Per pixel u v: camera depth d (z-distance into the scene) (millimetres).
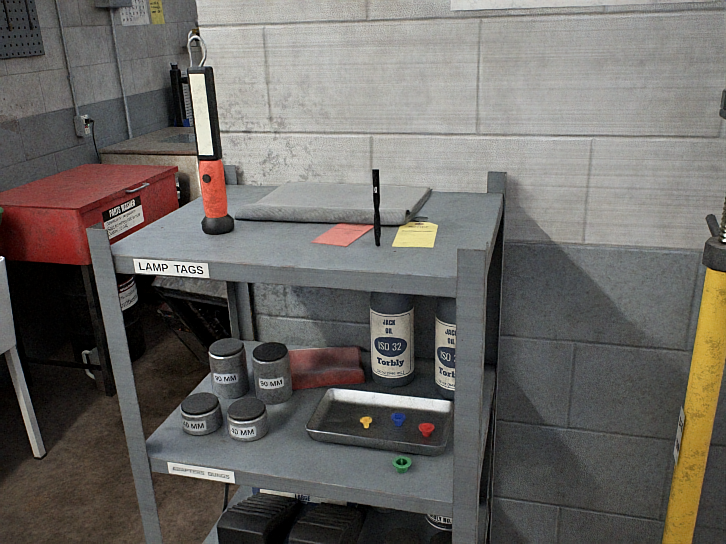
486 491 1488
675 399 1316
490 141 1229
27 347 3373
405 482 1033
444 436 1120
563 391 1372
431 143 1259
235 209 1195
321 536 1257
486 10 1152
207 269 950
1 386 3223
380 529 1410
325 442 1136
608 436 1382
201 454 1116
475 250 834
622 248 1237
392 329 1245
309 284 917
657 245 1219
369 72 1241
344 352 1419
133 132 4130
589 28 1121
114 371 1061
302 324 1476
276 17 1249
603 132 1174
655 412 1336
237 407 1159
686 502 1153
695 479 1133
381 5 1193
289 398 1271
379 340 1263
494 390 1357
